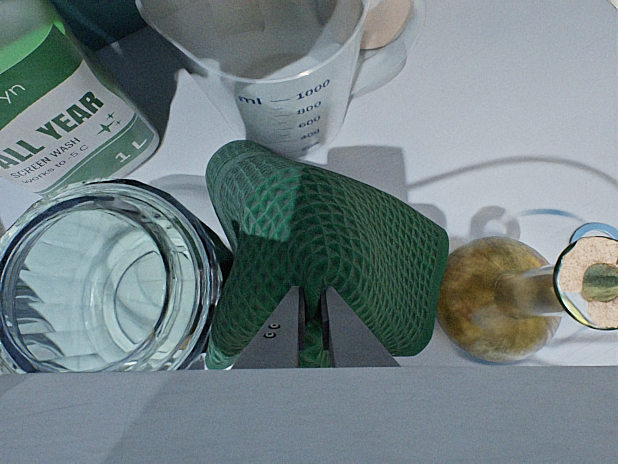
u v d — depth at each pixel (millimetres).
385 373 73
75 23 382
